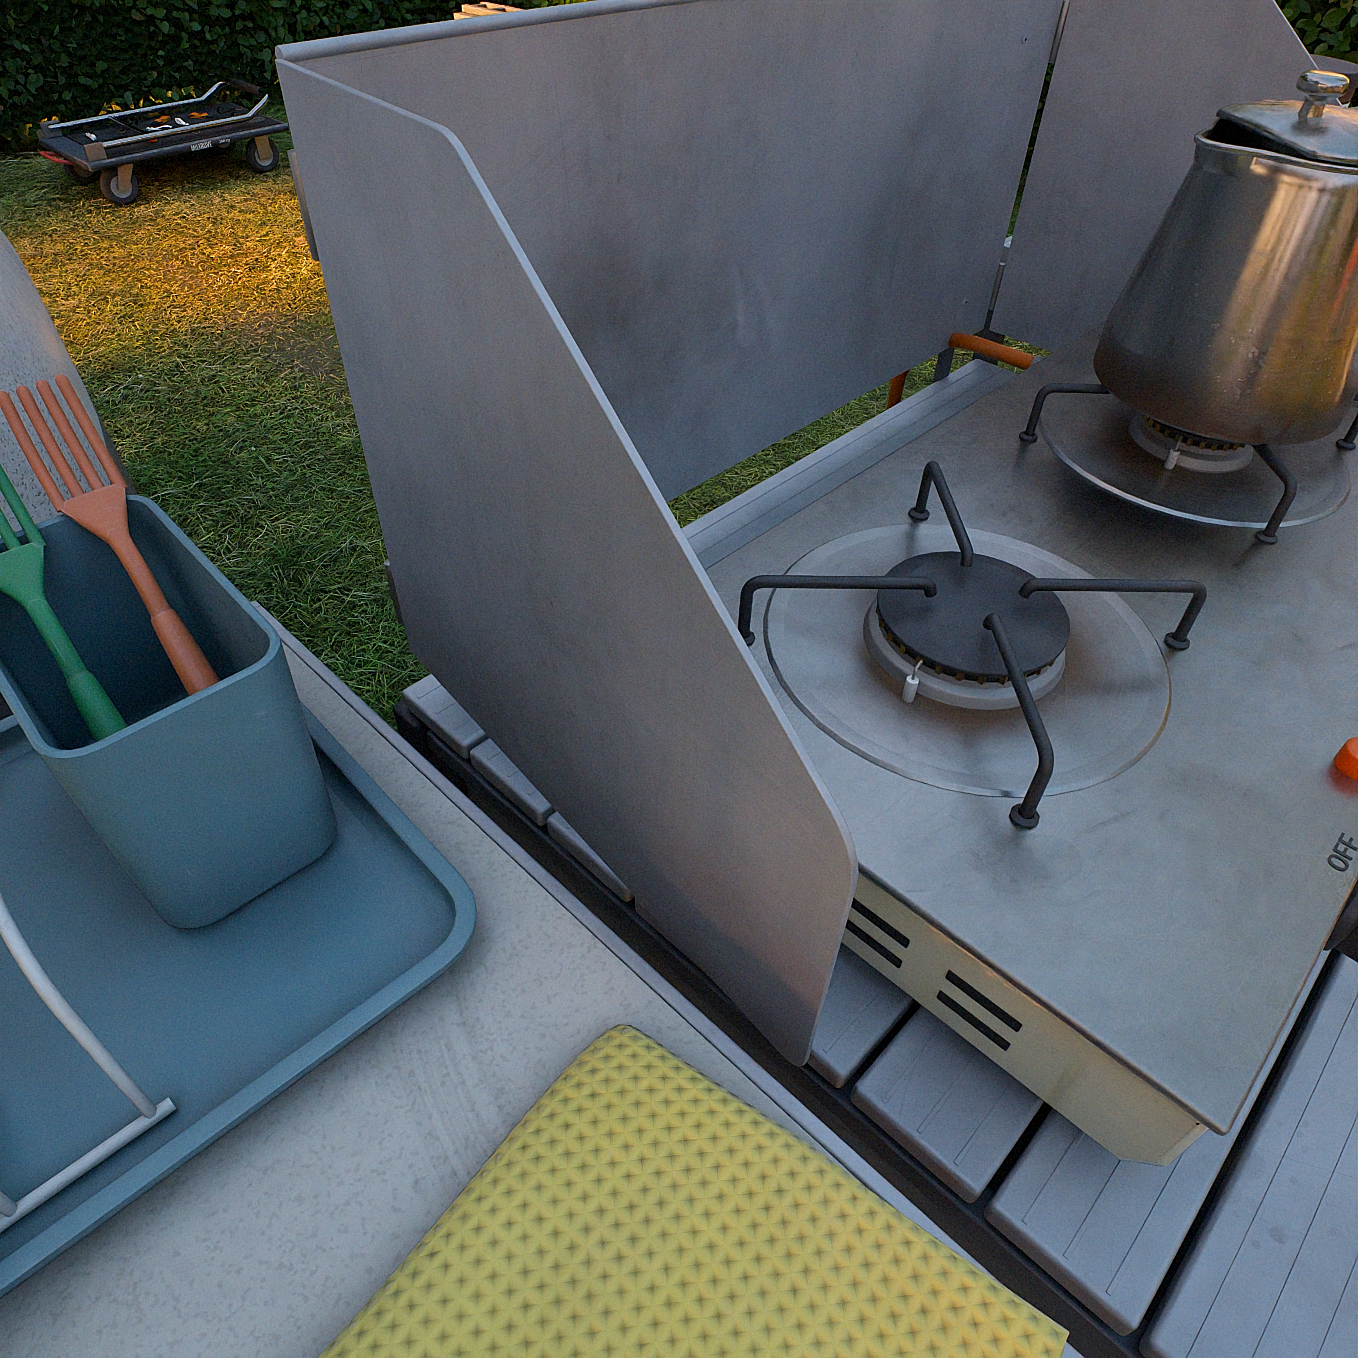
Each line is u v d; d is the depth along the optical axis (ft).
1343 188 1.470
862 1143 1.448
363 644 5.114
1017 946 1.105
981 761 1.311
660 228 1.618
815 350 2.154
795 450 6.851
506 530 1.109
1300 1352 1.022
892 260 2.198
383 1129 0.932
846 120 1.827
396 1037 1.002
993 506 1.782
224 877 1.036
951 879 1.172
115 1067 0.851
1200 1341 1.029
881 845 1.207
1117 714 1.384
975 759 1.314
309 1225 0.867
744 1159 0.880
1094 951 1.102
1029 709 1.219
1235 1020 1.041
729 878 1.050
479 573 1.239
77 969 1.033
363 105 0.926
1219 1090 0.984
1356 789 1.291
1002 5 2.005
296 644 1.446
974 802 1.261
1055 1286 1.137
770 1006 1.118
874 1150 1.295
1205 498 1.819
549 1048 0.997
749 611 1.443
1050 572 1.631
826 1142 0.932
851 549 1.665
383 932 1.078
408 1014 1.021
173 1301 0.818
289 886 1.119
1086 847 1.211
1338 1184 1.152
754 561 1.638
